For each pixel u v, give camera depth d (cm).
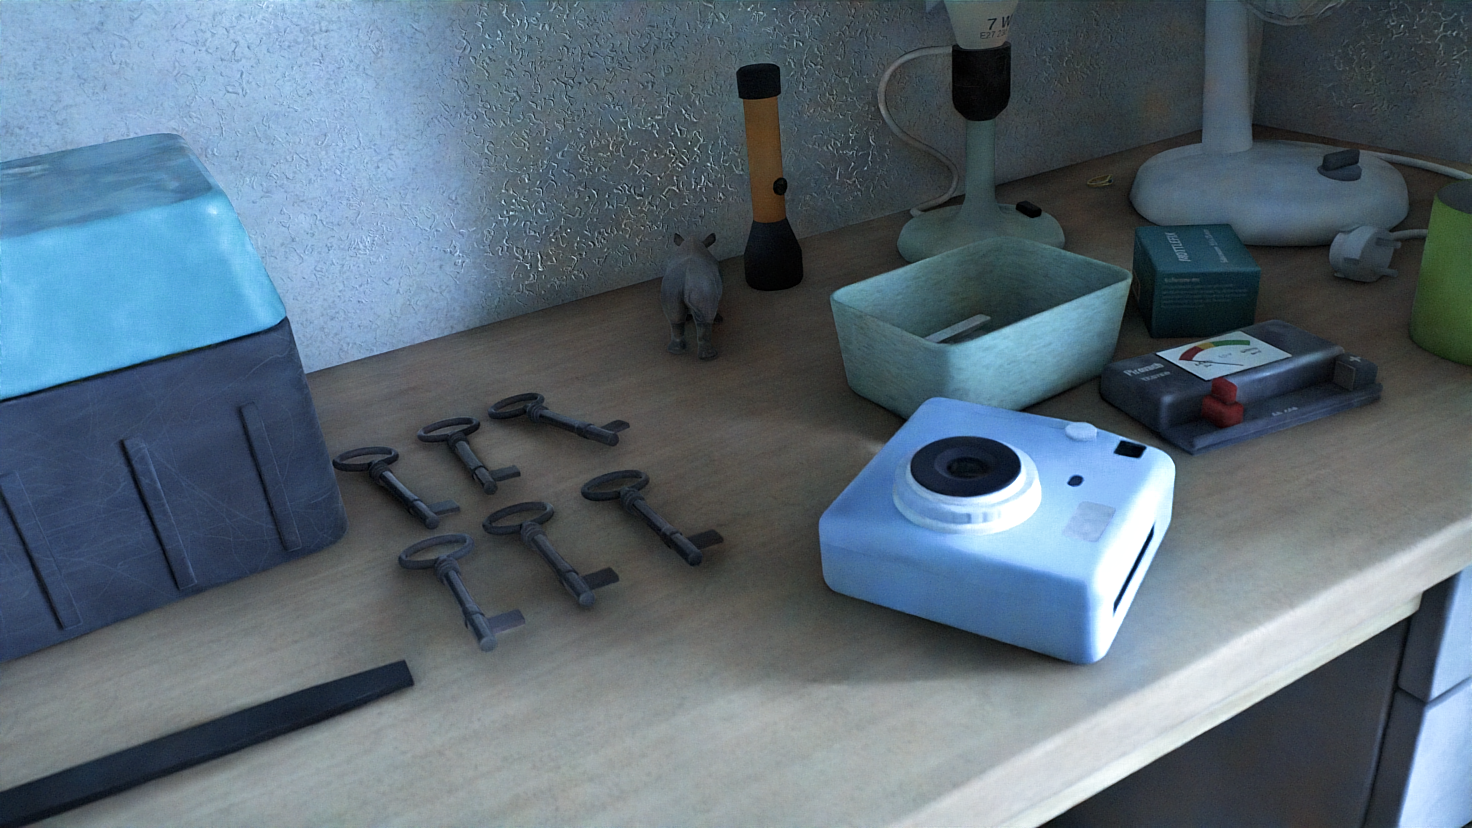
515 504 58.3
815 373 70.3
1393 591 49.4
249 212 72.8
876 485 49.7
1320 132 109.3
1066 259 68.4
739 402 67.7
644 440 64.5
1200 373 60.7
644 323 80.2
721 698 44.7
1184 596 47.6
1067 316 61.7
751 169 80.7
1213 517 52.6
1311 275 76.7
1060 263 68.9
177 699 47.8
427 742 44.0
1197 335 69.5
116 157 58.9
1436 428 57.7
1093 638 43.2
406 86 74.6
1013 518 45.8
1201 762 76.8
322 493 56.0
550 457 63.8
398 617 51.5
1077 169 103.5
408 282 79.5
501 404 69.3
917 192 98.2
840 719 43.0
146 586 53.1
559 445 65.0
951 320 71.6
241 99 70.2
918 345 59.2
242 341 51.4
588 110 81.2
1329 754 66.5
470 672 47.6
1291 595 47.0
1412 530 50.2
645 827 39.2
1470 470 54.0
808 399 67.2
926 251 84.1
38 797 41.8
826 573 49.3
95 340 48.4
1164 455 49.3
